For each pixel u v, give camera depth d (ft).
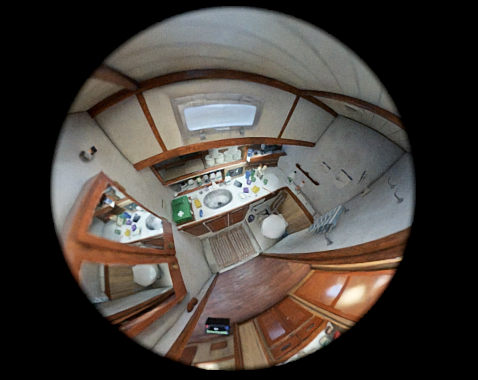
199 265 2.848
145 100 0.652
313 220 2.770
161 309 0.367
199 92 0.893
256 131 1.796
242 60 0.477
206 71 0.644
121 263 0.344
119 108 0.498
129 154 1.092
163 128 1.138
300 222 3.495
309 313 1.071
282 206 4.475
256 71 0.699
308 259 1.269
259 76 0.806
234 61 0.500
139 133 0.957
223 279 3.485
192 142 1.618
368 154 0.961
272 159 4.430
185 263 2.027
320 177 2.674
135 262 0.489
